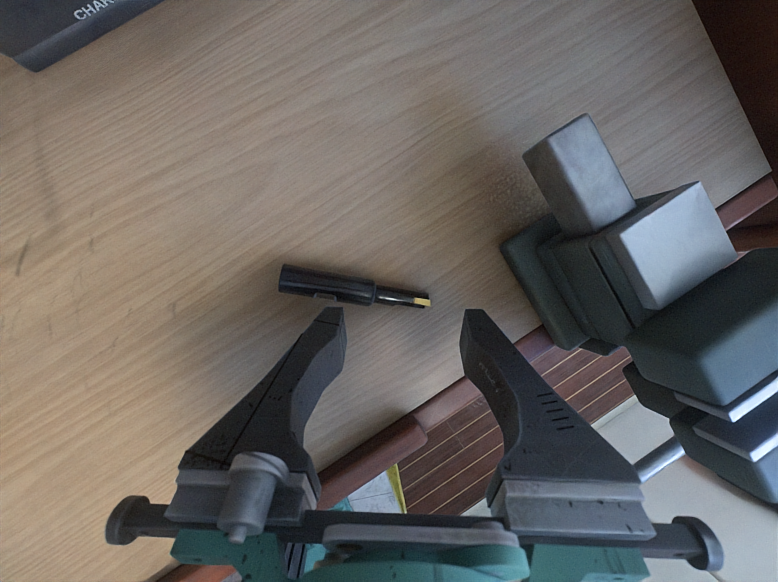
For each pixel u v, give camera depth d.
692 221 0.129
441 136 0.191
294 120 0.183
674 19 0.201
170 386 0.185
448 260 0.196
